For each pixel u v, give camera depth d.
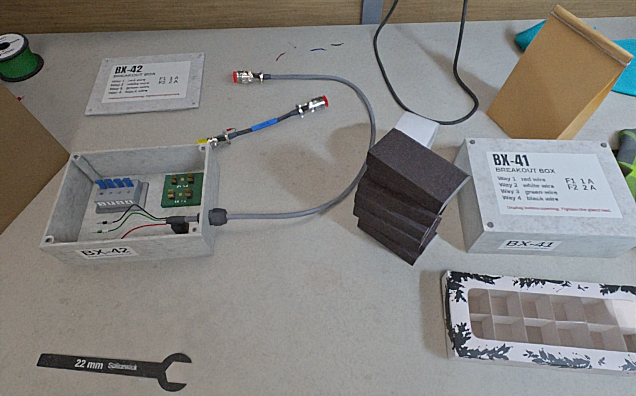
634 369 0.408
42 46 0.776
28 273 0.517
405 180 0.385
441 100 0.677
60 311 0.489
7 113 0.505
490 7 0.787
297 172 0.599
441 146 0.622
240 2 0.765
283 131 0.645
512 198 0.485
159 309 0.488
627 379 0.437
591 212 0.472
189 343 0.466
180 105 0.669
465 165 0.534
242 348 0.462
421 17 0.803
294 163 0.609
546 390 0.432
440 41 0.765
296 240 0.537
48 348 0.465
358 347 0.460
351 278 0.506
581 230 0.460
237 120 0.660
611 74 0.470
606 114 0.653
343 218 0.554
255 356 0.457
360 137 0.635
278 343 0.464
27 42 0.706
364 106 0.673
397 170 0.386
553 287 0.456
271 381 0.442
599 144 0.529
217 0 0.761
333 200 0.560
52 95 0.700
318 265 0.517
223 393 0.436
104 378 0.446
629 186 0.562
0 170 0.520
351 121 0.654
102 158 0.556
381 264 0.516
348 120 0.656
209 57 0.750
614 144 0.618
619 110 0.658
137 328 0.476
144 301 0.494
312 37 0.778
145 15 0.785
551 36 0.520
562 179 0.499
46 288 0.506
